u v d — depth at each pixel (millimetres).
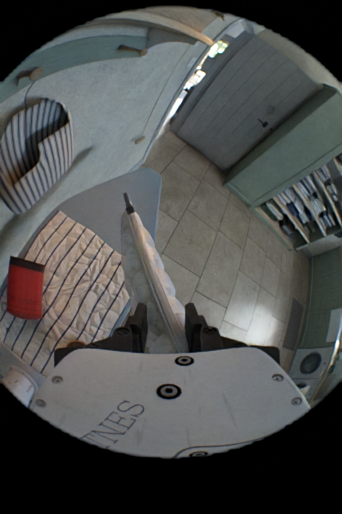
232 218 2088
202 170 2171
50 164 325
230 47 875
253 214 2343
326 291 2043
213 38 469
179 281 1492
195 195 1941
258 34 490
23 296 277
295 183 1689
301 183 1685
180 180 1926
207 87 1489
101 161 849
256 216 2364
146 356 61
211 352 63
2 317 252
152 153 1901
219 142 2029
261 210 2279
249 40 663
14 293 259
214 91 1468
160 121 1231
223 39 1913
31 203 344
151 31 228
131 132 922
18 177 303
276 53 630
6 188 225
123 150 1033
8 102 123
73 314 373
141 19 65
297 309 2172
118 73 378
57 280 385
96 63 259
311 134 1058
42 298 346
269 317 1825
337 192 1594
